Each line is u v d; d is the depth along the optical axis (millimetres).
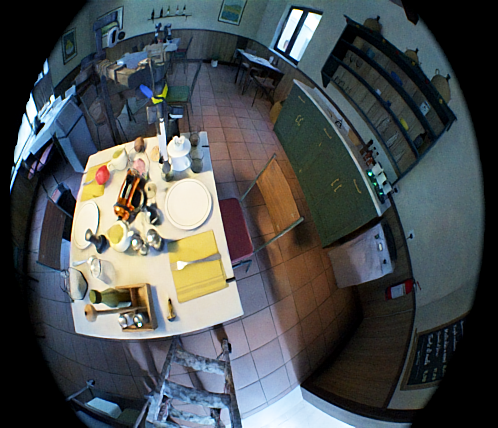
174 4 1128
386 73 531
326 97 1571
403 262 857
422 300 491
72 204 553
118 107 936
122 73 164
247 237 893
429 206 519
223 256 511
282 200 722
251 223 1474
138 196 473
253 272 1283
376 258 961
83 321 181
